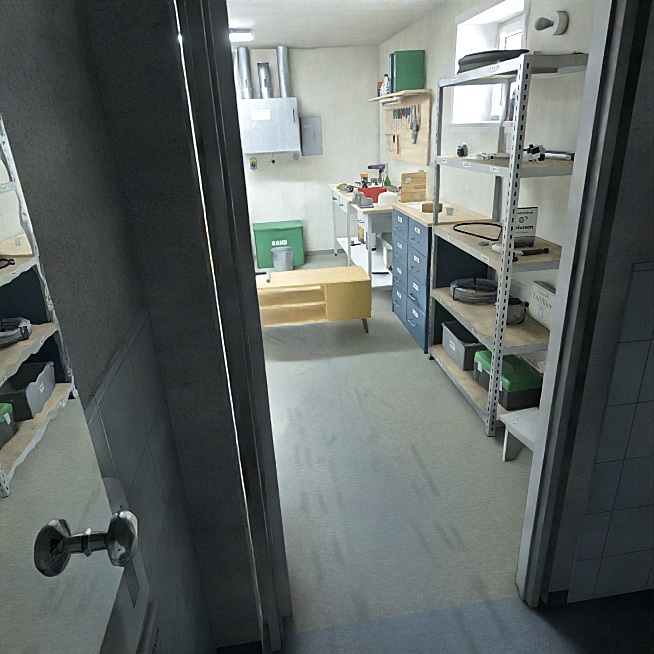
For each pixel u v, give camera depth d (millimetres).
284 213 6138
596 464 1462
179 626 1105
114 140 966
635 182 1152
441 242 3239
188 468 1275
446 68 3750
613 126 1095
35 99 647
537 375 2612
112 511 506
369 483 2297
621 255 1219
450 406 2880
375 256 5325
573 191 1229
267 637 1626
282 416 2865
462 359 3047
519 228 2547
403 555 1908
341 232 6330
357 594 1759
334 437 2648
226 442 1262
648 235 1209
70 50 793
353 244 5852
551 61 1928
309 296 3894
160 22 904
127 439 866
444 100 3849
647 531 1605
